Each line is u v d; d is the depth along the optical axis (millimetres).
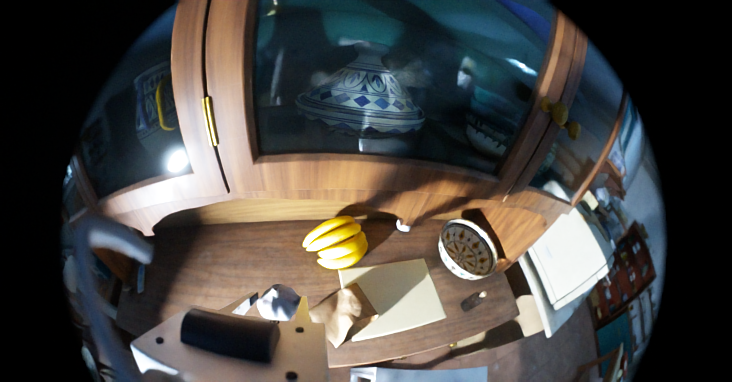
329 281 542
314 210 635
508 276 818
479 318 526
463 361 1196
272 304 227
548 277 596
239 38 63
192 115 100
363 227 680
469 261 648
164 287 399
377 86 203
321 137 250
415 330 488
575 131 110
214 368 62
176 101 81
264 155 166
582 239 417
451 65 298
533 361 1158
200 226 569
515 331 717
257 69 259
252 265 526
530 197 262
